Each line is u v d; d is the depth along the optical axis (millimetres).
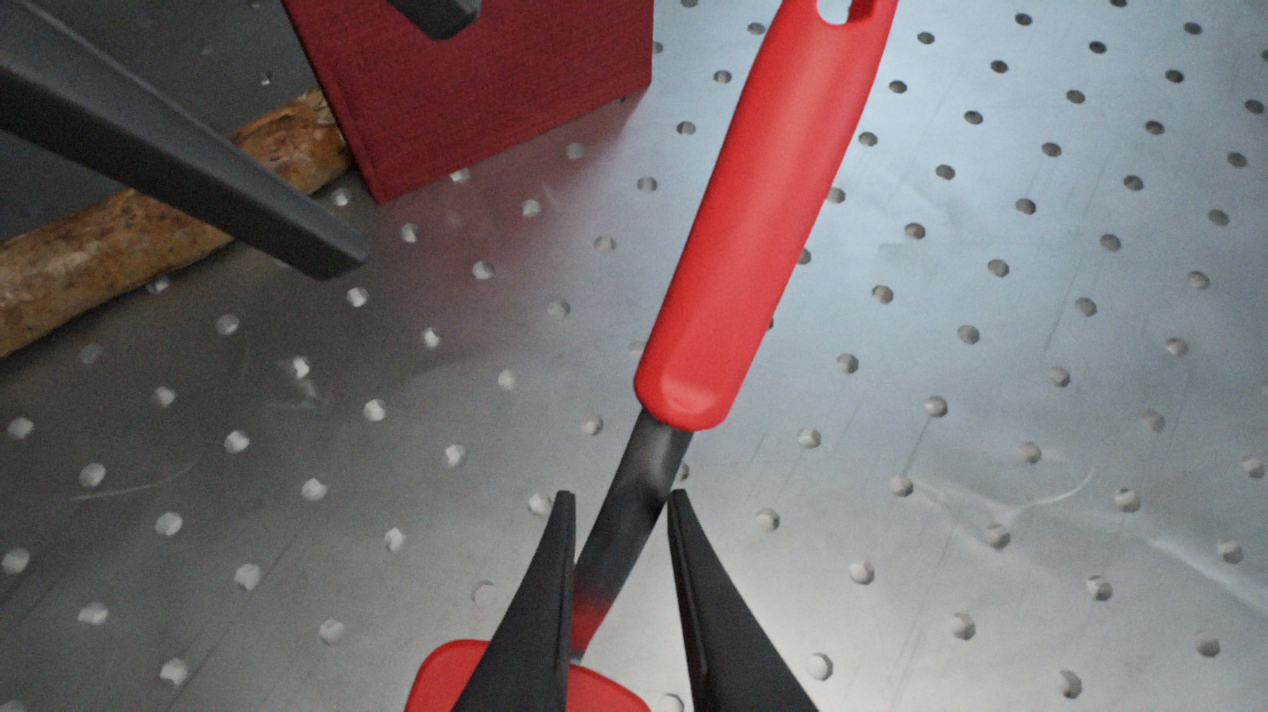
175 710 385
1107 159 529
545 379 460
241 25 574
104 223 453
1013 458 442
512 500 430
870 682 393
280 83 551
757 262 183
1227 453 444
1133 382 462
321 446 442
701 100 548
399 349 467
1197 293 487
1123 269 494
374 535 421
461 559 416
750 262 183
